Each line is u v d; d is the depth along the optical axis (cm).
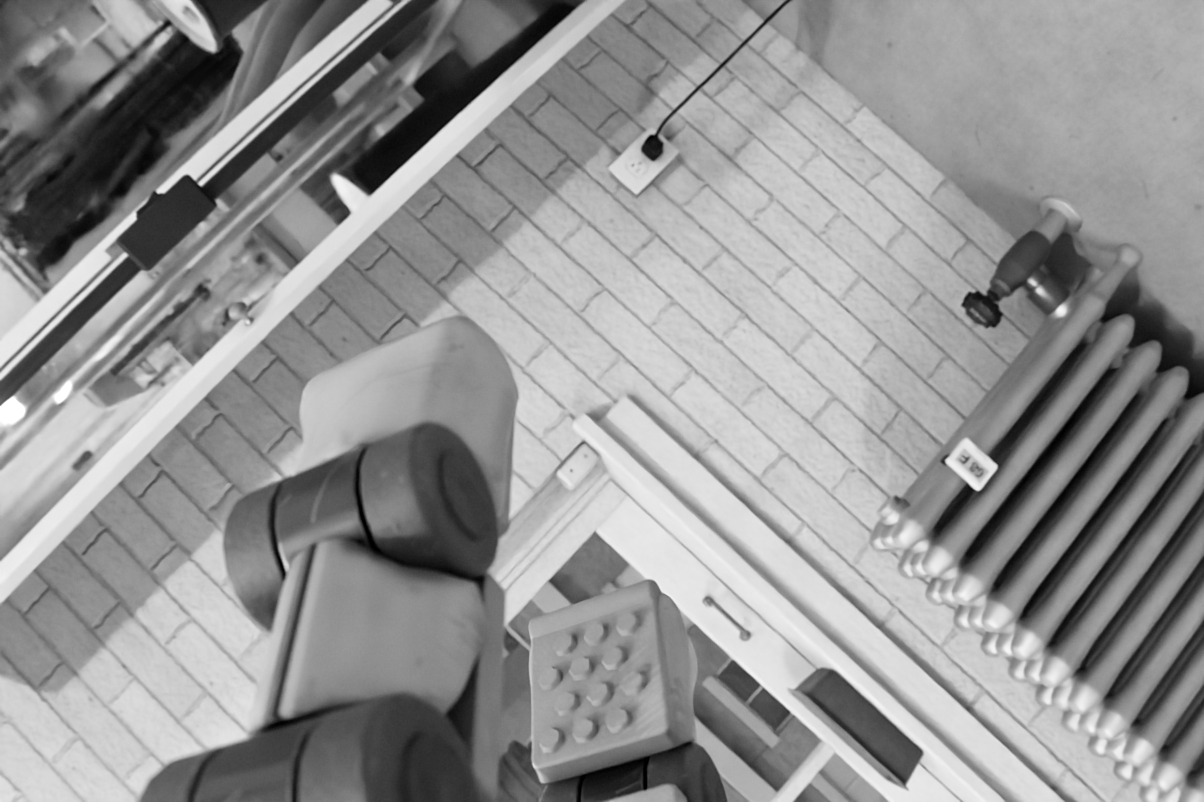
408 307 178.8
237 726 163.6
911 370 182.9
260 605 7.9
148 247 100.2
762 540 173.8
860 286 185.3
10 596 164.7
